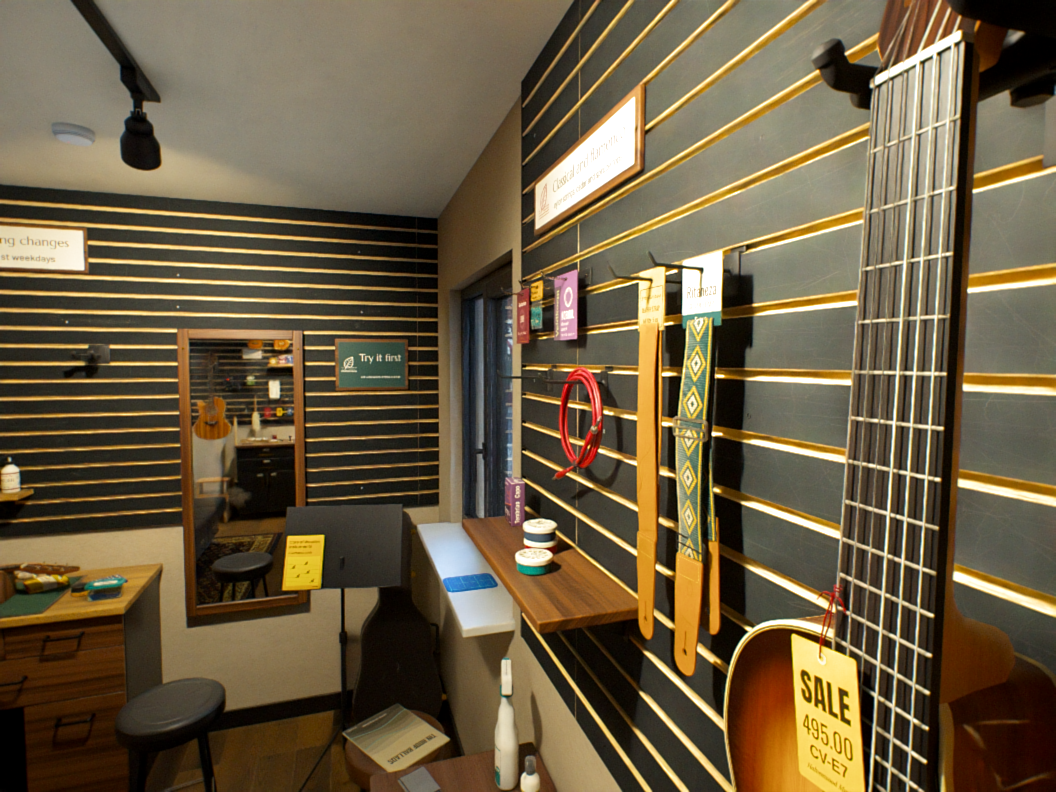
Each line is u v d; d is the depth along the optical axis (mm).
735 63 716
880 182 316
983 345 431
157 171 2235
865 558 324
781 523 633
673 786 852
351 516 2408
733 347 707
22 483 2477
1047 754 306
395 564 2369
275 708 2850
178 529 2689
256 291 2722
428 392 3014
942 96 286
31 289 2451
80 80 1507
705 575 702
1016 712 300
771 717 405
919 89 298
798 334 605
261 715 2831
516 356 1656
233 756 2596
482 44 1332
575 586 989
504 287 1888
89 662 2192
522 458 1552
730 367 713
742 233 688
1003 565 420
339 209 2797
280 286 2754
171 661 2708
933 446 287
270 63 1419
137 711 1962
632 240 947
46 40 1318
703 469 699
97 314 2530
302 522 2382
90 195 2499
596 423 935
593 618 883
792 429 616
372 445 2926
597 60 1065
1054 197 387
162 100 1622
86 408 2535
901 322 302
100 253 2522
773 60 634
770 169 646
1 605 2197
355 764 1823
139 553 2644
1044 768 304
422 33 1288
